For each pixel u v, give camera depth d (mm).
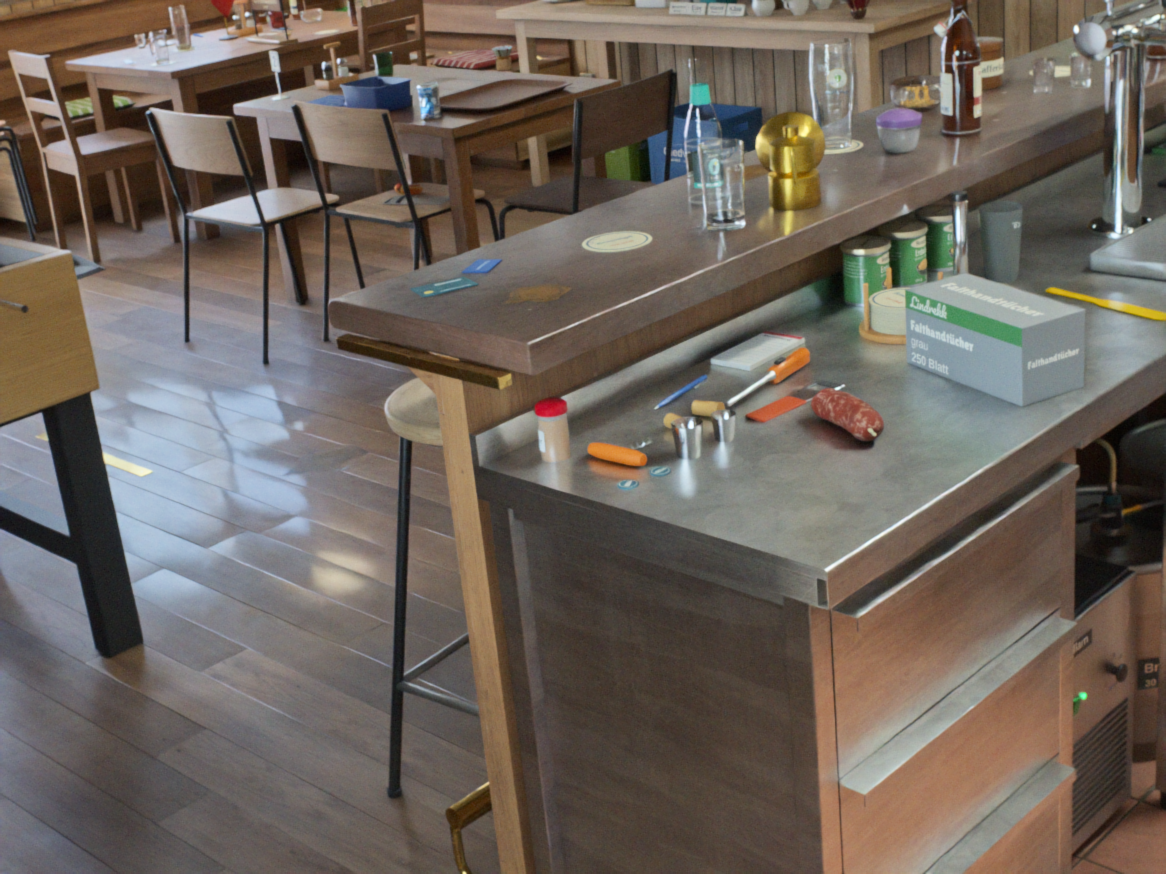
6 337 3511
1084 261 2939
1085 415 2341
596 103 5252
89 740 3526
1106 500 3083
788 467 2231
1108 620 2756
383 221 5605
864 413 2265
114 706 3650
